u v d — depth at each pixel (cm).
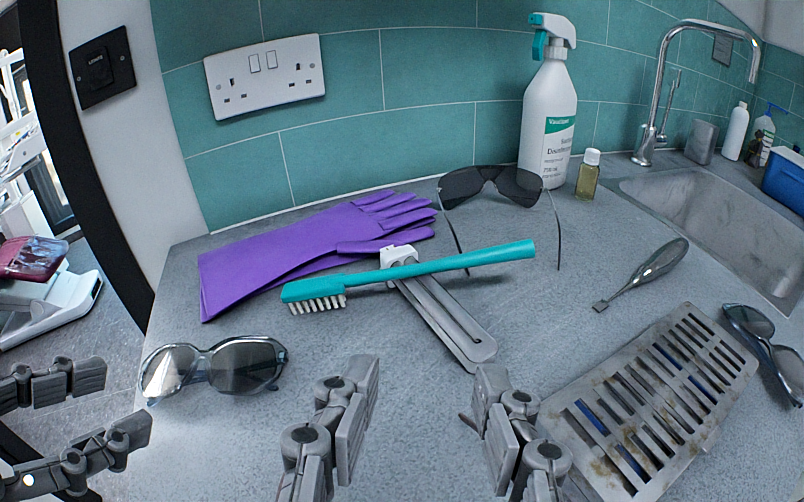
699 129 65.5
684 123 73.5
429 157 53.0
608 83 56.7
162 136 34.3
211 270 34.5
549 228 42.6
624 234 41.7
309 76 37.5
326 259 37.4
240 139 39.3
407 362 27.5
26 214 142.7
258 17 30.6
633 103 62.3
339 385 11.9
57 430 100.7
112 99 27.8
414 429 23.0
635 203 48.7
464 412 24.0
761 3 54.9
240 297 31.6
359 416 10.9
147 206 38.3
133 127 31.5
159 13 24.3
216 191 41.8
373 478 20.3
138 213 38.1
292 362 27.6
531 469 8.7
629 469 16.4
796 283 33.0
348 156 47.5
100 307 170.5
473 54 44.6
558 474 8.4
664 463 16.3
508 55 46.5
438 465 21.0
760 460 17.2
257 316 31.8
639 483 15.7
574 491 17.8
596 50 50.9
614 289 33.4
